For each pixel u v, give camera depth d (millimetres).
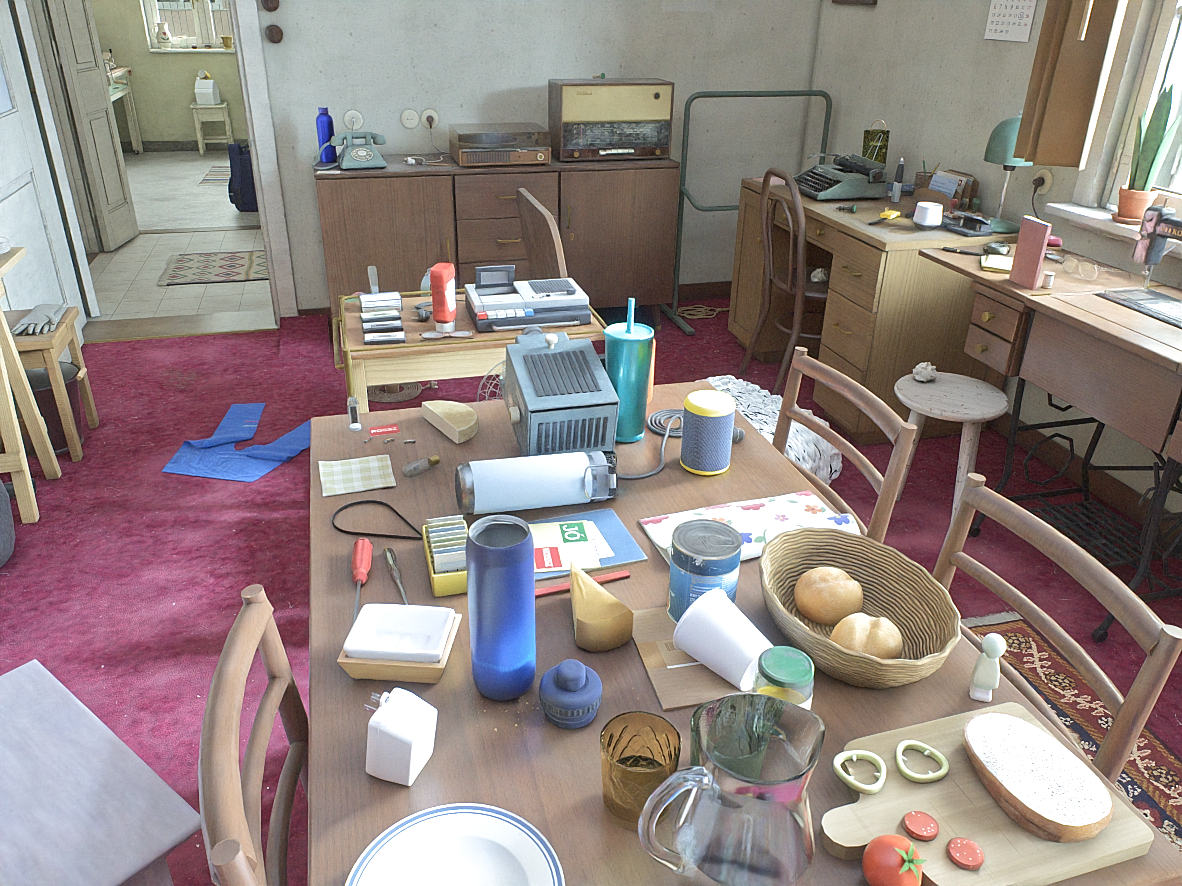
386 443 1576
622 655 1082
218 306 4599
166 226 6103
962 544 1276
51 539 2650
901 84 3770
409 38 3908
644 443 1592
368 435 1603
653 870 818
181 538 2666
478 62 4024
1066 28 2558
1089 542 2480
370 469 1487
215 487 2940
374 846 803
